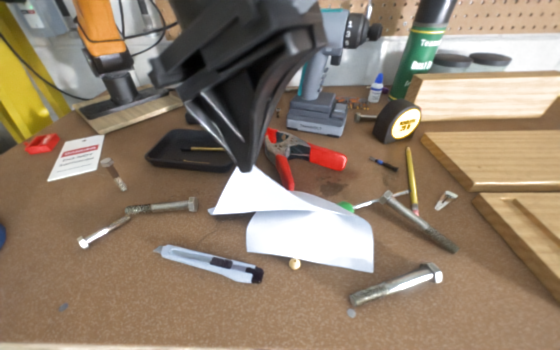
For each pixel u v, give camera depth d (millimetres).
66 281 239
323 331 201
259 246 250
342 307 215
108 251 266
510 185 318
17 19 582
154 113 529
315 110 429
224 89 159
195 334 201
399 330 200
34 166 396
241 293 227
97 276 243
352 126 480
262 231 256
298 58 123
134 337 200
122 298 225
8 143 846
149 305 220
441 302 217
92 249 268
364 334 198
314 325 204
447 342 193
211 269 240
